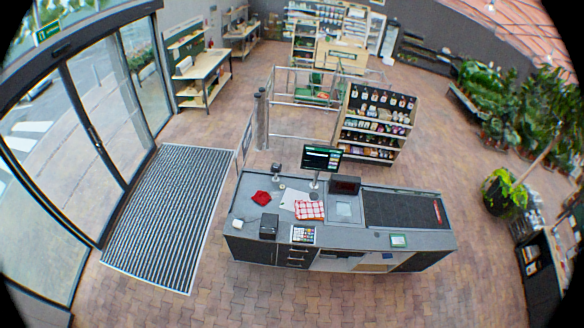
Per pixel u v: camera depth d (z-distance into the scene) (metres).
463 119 5.562
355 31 7.739
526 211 2.695
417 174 3.703
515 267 2.312
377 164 3.755
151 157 3.521
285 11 7.665
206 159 3.574
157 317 1.884
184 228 2.709
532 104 5.178
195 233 2.681
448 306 2.088
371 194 2.216
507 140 4.343
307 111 4.741
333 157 1.880
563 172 4.386
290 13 7.494
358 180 2.135
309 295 2.279
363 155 3.682
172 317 1.924
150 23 2.825
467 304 2.058
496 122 4.340
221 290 2.235
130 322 1.753
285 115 4.573
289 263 2.259
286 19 7.932
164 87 3.841
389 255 2.172
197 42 4.245
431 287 2.303
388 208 2.107
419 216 2.053
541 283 1.575
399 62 8.300
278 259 2.193
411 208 2.118
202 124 4.213
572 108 1.096
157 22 2.866
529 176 4.094
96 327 1.555
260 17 7.979
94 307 1.723
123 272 2.149
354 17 7.522
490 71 5.086
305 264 2.240
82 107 1.779
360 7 7.062
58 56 1.171
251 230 1.864
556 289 1.180
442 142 4.506
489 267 2.402
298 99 4.695
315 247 1.814
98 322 1.610
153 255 2.389
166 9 2.955
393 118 3.127
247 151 2.951
